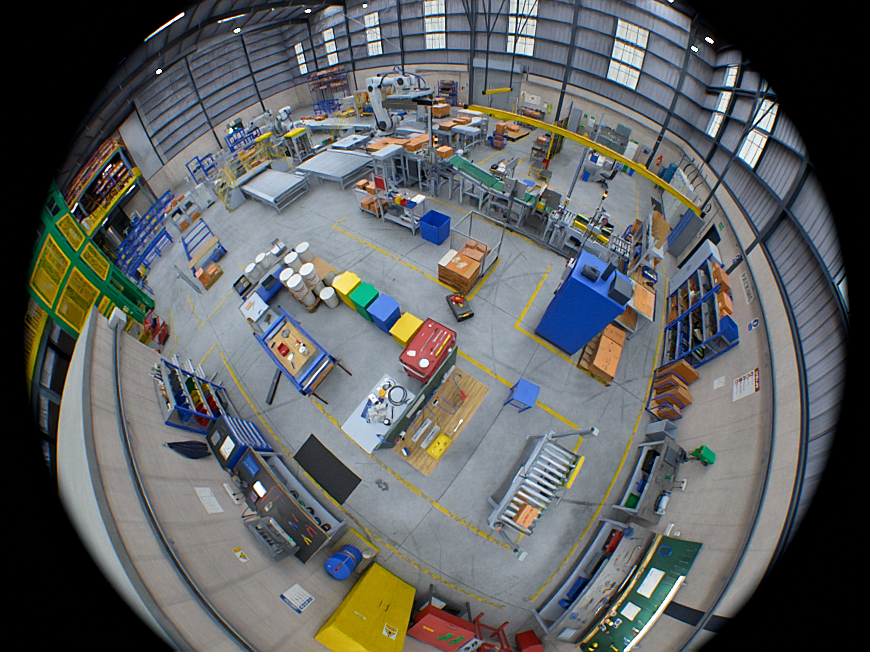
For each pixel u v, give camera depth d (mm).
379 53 10732
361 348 4397
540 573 2461
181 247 6795
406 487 3298
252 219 6793
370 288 4232
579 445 3457
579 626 1292
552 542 2722
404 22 7695
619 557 1818
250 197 7719
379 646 966
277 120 8011
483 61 8581
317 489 3232
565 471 2614
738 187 2263
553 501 3065
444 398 3110
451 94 11852
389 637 1160
